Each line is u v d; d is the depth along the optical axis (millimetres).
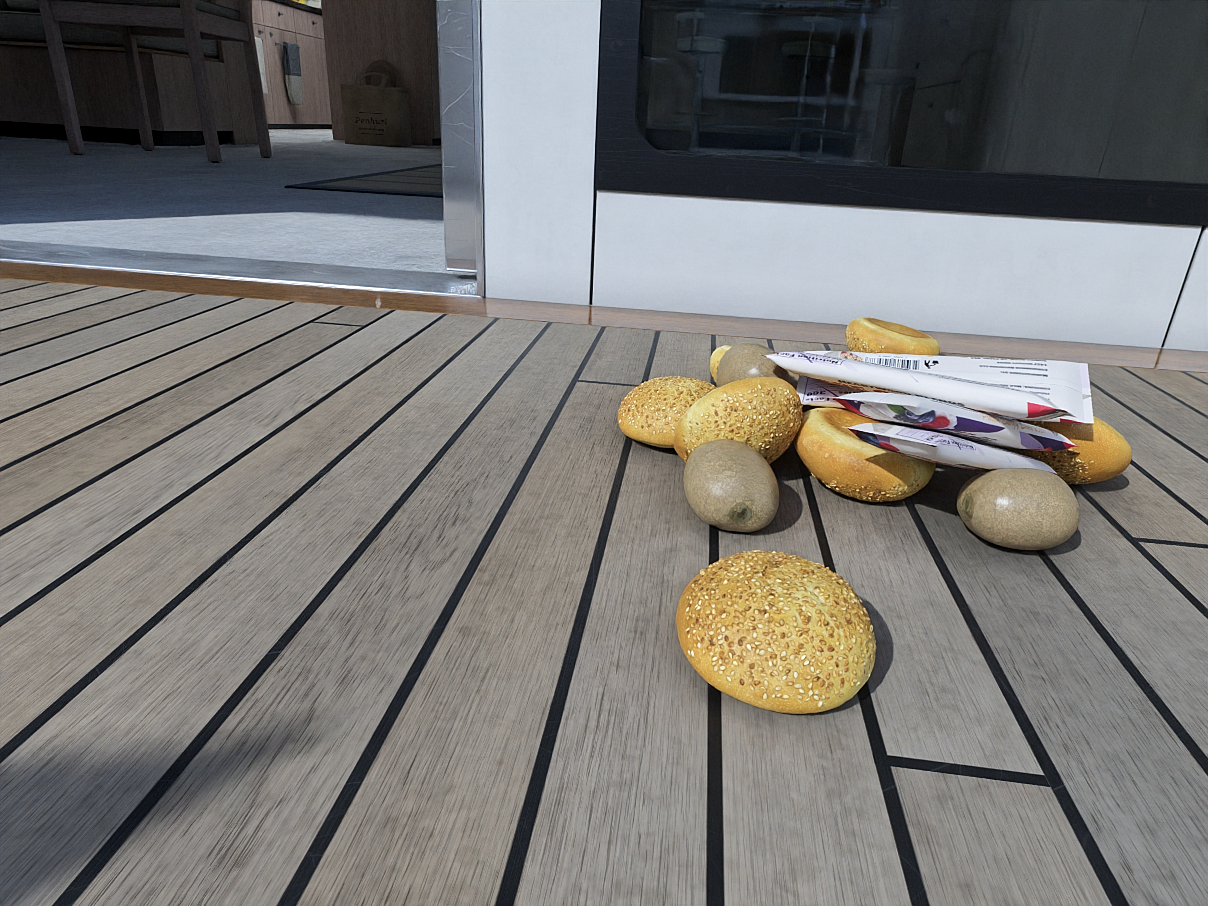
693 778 237
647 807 226
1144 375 689
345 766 235
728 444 382
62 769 229
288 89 5862
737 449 378
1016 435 379
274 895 196
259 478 412
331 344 652
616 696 269
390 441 467
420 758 239
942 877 210
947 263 781
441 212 1562
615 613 315
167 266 909
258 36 5485
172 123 3023
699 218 793
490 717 257
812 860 213
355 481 414
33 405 492
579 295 839
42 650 277
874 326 632
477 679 274
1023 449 439
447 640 293
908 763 247
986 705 275
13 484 392
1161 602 343
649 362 650
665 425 451
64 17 2339
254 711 254
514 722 255
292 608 307
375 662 279
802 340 745
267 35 5592
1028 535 358
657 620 312
